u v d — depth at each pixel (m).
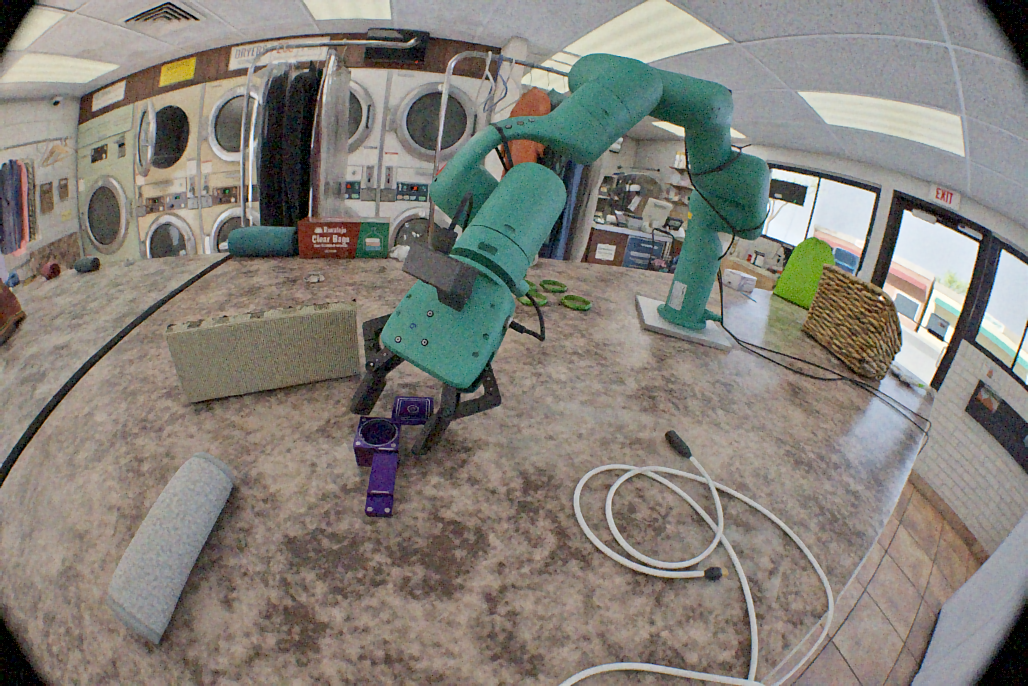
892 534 0.914
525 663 0.144
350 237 0.803
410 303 0.297
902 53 0.371
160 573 0.098
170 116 1.638
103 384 0.232
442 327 0.287
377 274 0.732
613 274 1.065
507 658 0.147
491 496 0.266
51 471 0.101
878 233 1.656
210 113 1.571
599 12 1.289
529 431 0.348
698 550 0.225
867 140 1.277
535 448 0.326
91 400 0.202
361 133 2.089
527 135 0.335
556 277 0.912
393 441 0.270
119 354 0.290
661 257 2.940
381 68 1.924
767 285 2.515
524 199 0.307
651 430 0.372
